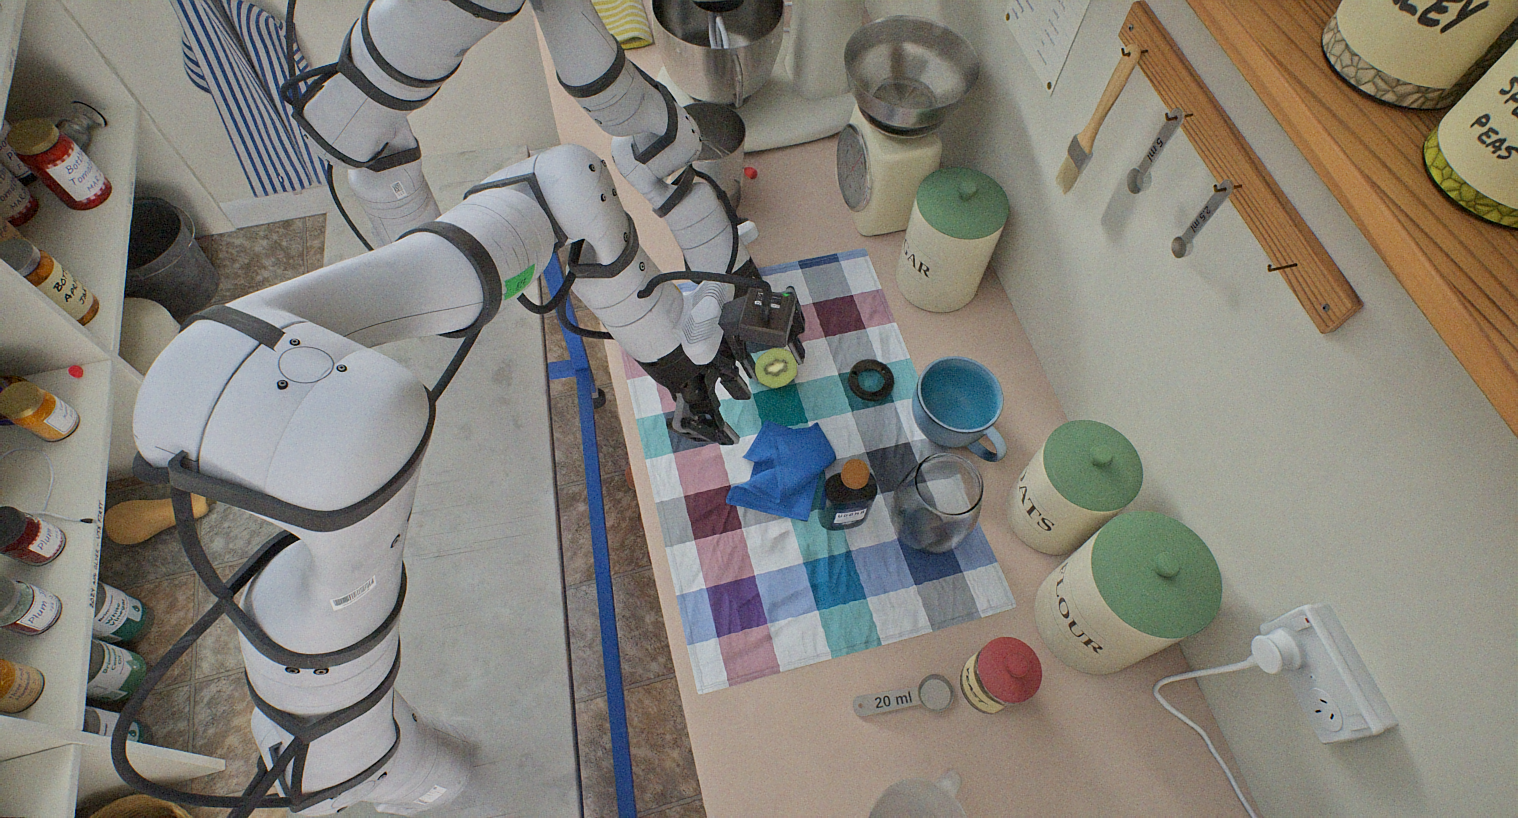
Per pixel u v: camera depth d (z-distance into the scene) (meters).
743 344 1.111
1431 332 0.615
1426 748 0.699
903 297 1.240
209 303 2.256
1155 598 0.838
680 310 0.749
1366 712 0.722
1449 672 0.662
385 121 0.914
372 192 1.079
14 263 1.541
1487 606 0.619
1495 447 0.587
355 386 0.368
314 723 0.535
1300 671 0.787
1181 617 0.833
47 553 1.443
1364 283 0.660
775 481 1.086
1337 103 0.504
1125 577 0.848
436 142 2.326
